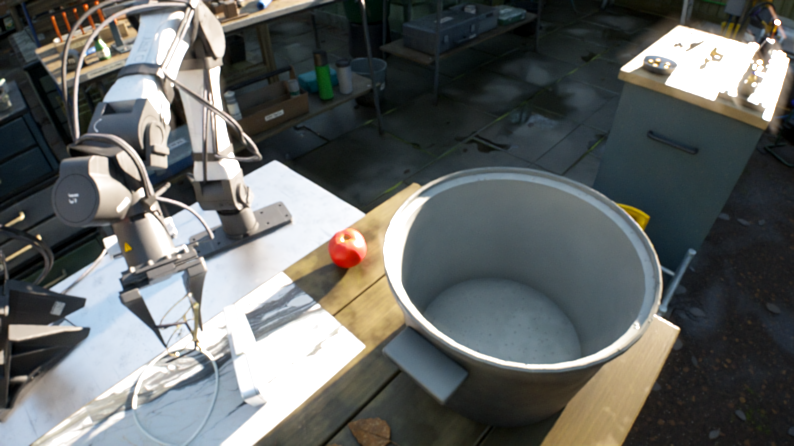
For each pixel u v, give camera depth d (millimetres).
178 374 553
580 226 552
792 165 2291
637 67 1192
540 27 4048
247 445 485
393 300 649
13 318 392
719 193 1161
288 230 838
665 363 1402
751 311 1551
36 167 1296
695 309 1565
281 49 3717
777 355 1398
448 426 505
